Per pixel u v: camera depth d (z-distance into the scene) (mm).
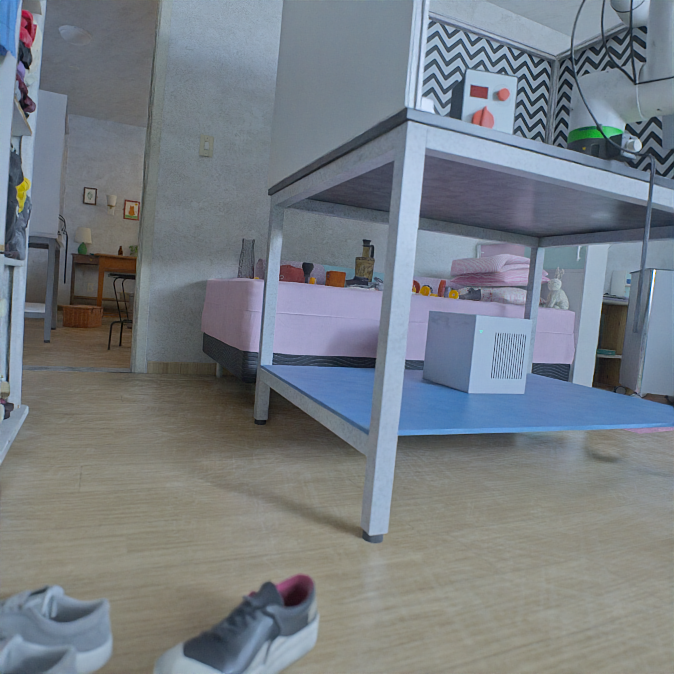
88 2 4024
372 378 1893
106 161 7191
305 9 1674
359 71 1240
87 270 7234
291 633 708
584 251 2883
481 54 2296
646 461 1948
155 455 1546
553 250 3088
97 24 4384
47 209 3698
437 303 2479
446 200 1796
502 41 2301
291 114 1748
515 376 1815
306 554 1034
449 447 1930
